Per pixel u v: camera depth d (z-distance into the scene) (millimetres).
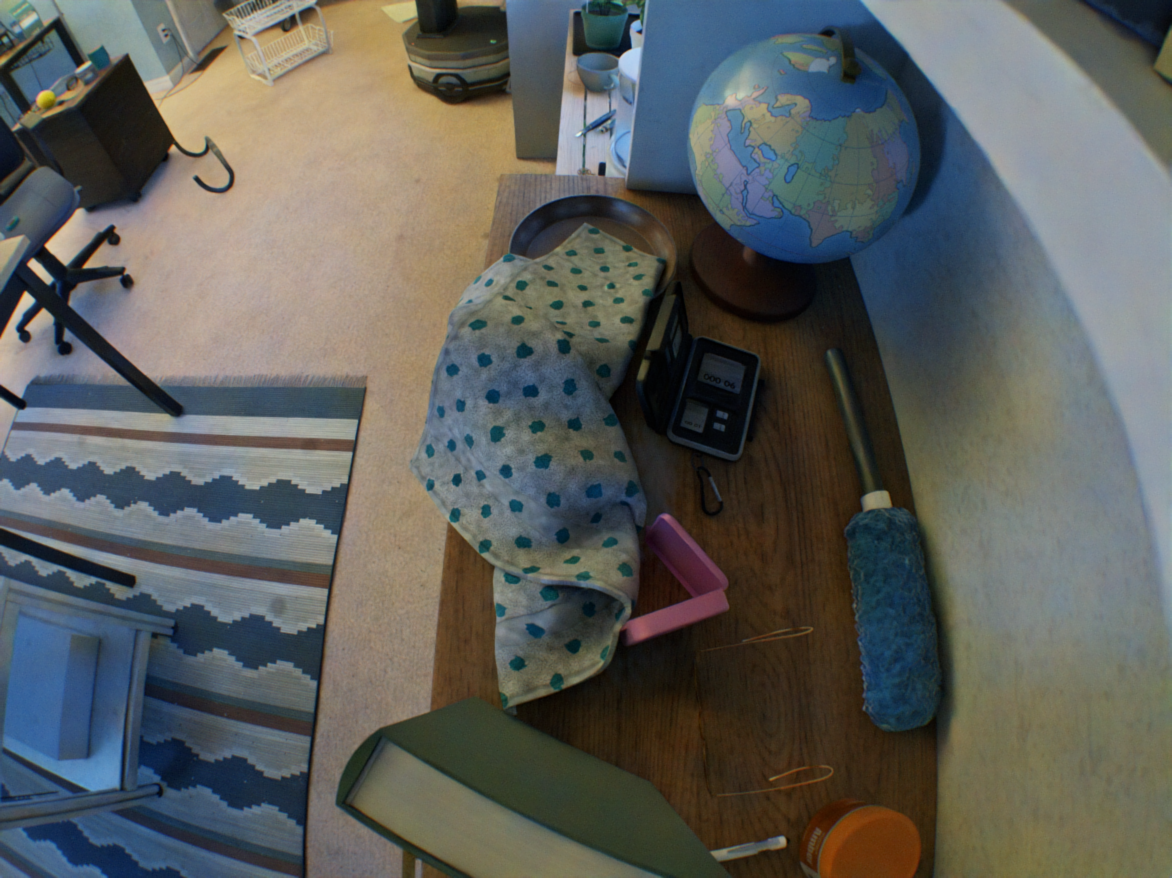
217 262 1640
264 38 2515
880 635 364
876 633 365
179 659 1079
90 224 1803
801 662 391
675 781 353
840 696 377
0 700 549
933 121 384
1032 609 279
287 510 1257
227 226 1721
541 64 1473
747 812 340
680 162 575
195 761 972
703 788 350
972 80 59
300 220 1713
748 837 331
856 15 374
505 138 1893
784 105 320
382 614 1160
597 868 150
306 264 1617
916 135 329
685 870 157
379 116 1993
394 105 2028
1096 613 221
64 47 1875
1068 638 240
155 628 1022
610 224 583
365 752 164
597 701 382
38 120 1068
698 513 447
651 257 550
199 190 1835
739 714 375
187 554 1197
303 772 987
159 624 1046
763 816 338
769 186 356
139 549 1195
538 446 403
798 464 466
